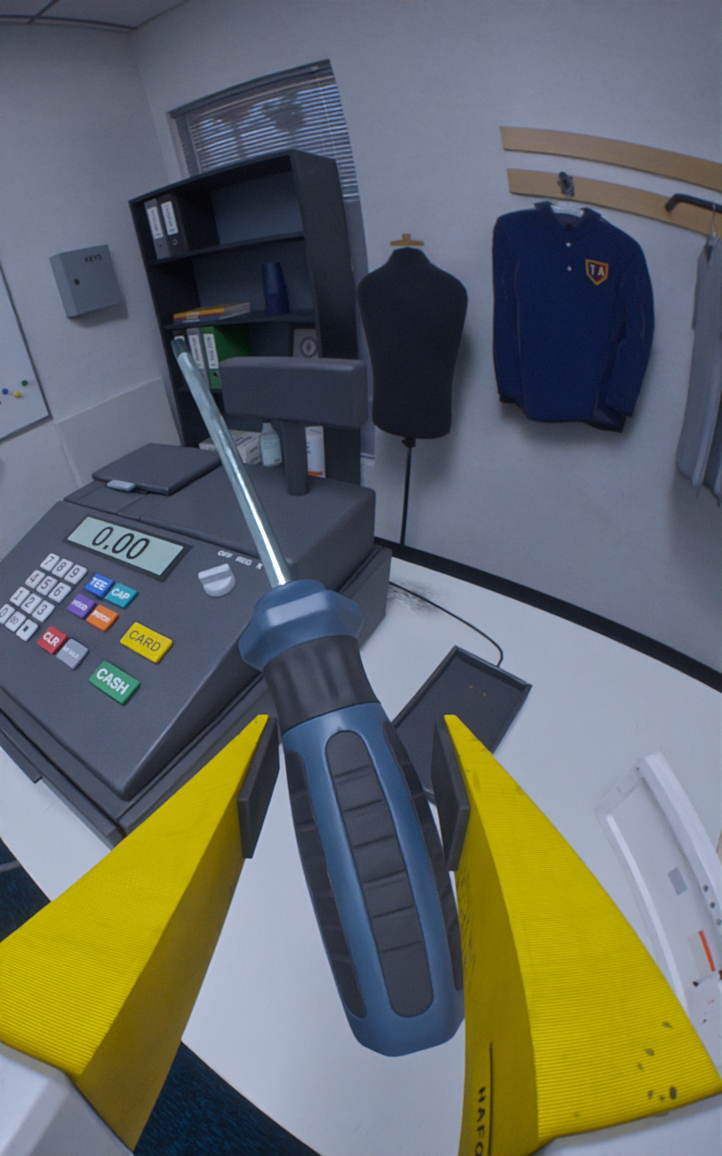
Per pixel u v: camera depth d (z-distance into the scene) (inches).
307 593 3.91
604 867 10.33
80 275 57.95
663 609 47.69
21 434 67.02
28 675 15.87
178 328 69.46
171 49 37.43
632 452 41.06
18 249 52.47
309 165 38.91
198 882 2.40
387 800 3.12
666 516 41.22
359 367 11.94
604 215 24.05
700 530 37.50
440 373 46.79
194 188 52.35
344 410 12.91
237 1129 29.33
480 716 15.29
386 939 2.77
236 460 5.13
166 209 54.13
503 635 18.21
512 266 35.43
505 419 53.34
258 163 40.87
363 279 45.84
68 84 39.83
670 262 21.30
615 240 23.34
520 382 44.57
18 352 60.17
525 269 34.29
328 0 19.55
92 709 13.91
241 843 3.26
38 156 45.67
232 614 13.67
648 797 9.25
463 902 2.38
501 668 15.97
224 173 44.94
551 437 49.54
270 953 11.96
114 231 60.10
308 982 11.08
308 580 4.15
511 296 38.22
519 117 21.49
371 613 18.86
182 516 17.38
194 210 55.71
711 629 41.53
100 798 12.75
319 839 3.29
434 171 35.44
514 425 52.84
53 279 58.29
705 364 21.51
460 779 2.78
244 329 70.33
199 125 49.81
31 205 49.80
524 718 15.12
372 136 36.39
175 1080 33.95
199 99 44.72
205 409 5.58
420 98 27.56
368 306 46.79
